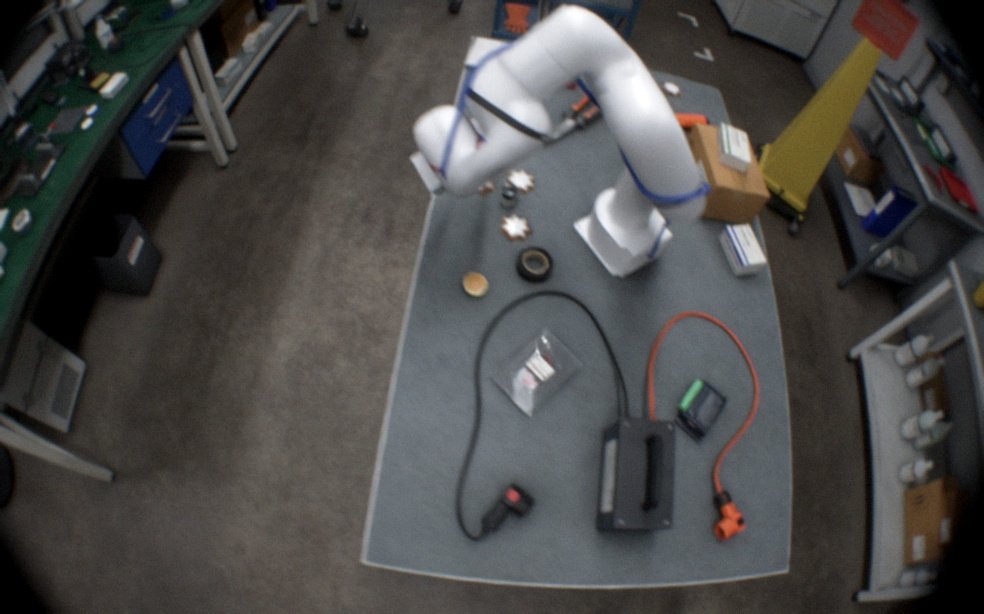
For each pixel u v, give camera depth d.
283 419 1.480
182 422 1.426
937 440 1.257
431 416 0.758
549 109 1.117
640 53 2.624
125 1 1.468
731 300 0.906
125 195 1.853
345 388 1.551
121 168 1.338
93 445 1.322
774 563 0.657
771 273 1.922
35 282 1.446
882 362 1.573
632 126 0.511
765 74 2.765
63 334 1.501
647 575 0.653
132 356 1.508
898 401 1.489
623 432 0.683
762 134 2.397
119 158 1.289
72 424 1.340
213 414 1.456
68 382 1.313
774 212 2.103
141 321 1.578
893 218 1.737
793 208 2.000
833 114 1.569
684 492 0.722
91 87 1.119
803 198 1.933
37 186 0.932
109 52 1.251
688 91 1.229
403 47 2.436
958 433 1.324
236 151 2.004
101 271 1.461
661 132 0.509
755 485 0.729
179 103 1.465
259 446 1.427
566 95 1.150
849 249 2.063
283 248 1.779
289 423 1.476
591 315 0.858
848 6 2.215
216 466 1.375
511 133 0.560
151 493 1.289
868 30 1.230
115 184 1.882
